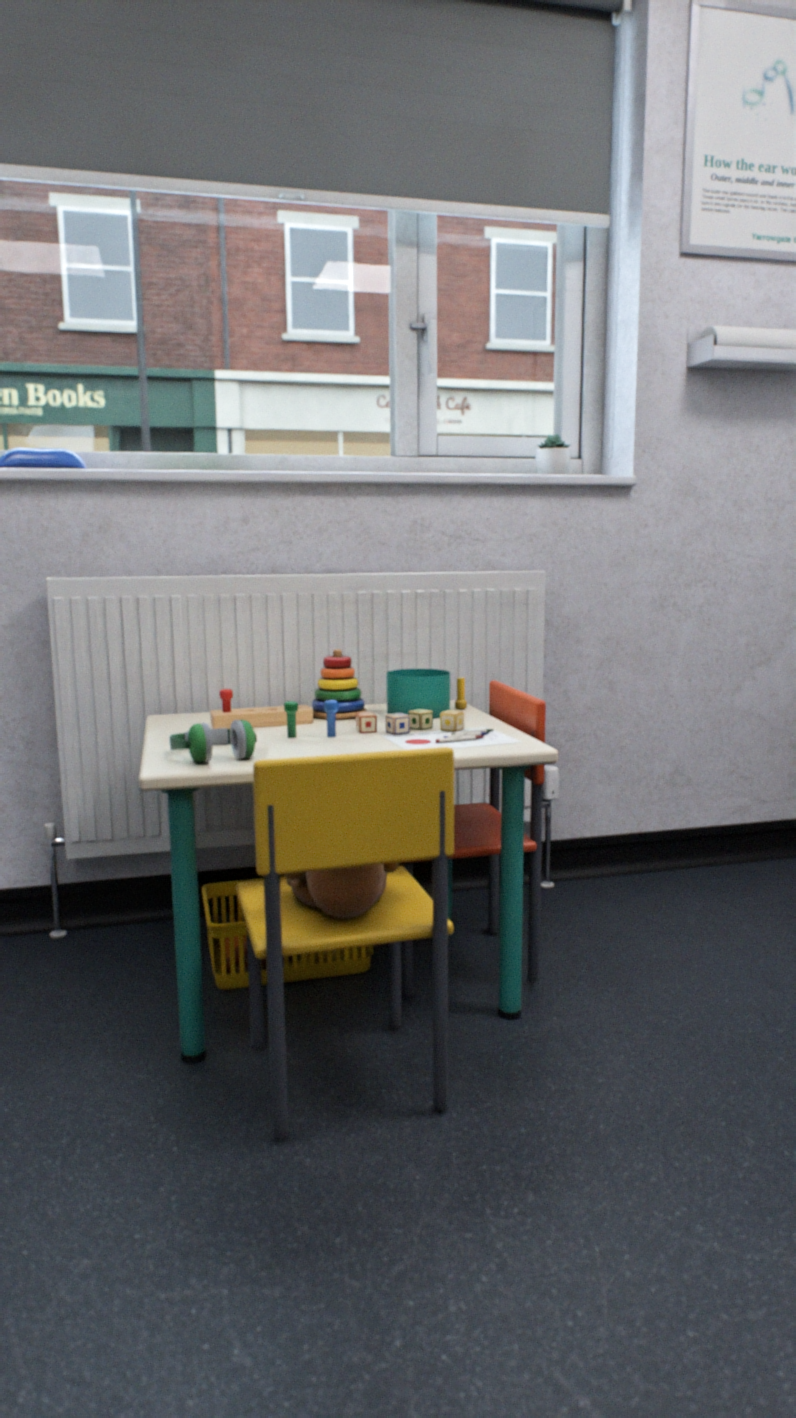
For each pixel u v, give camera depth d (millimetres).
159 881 2099
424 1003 1708
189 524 1995
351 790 1245
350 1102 1405
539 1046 1558
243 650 1982
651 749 2359
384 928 1323
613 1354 963
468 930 2032
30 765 1999
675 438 2233
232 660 1985
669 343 2189
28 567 1932
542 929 2034
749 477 2298
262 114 1985
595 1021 1638
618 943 1959
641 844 2394
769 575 2357
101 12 1885
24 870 2033
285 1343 980
